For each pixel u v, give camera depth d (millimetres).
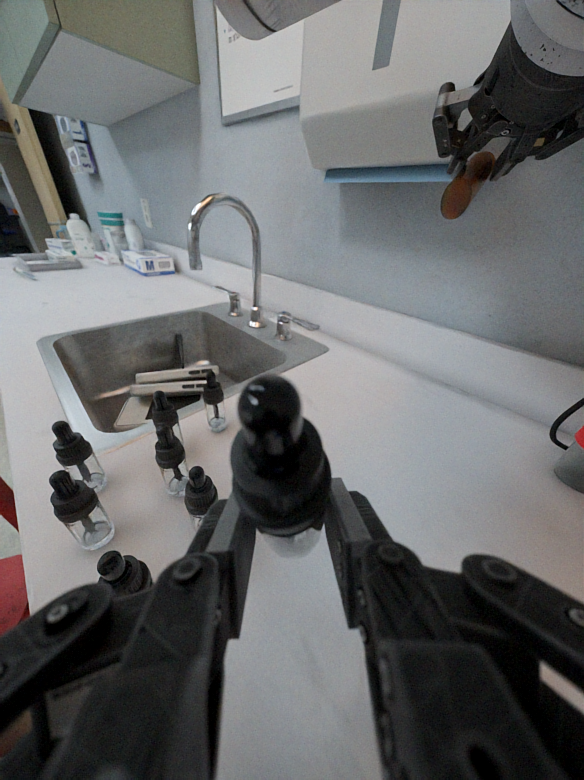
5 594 708
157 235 1218
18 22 619
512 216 372
